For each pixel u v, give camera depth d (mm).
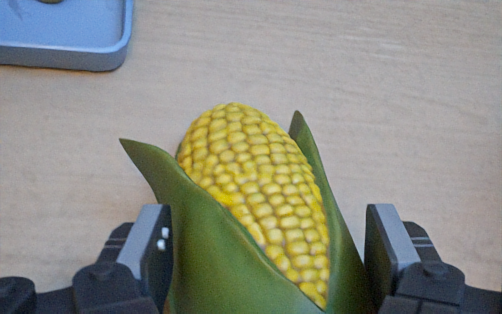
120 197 222
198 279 168
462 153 258
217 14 260
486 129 265
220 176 177
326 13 272
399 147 253
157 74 244
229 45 255
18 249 208
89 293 128
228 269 164
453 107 266
